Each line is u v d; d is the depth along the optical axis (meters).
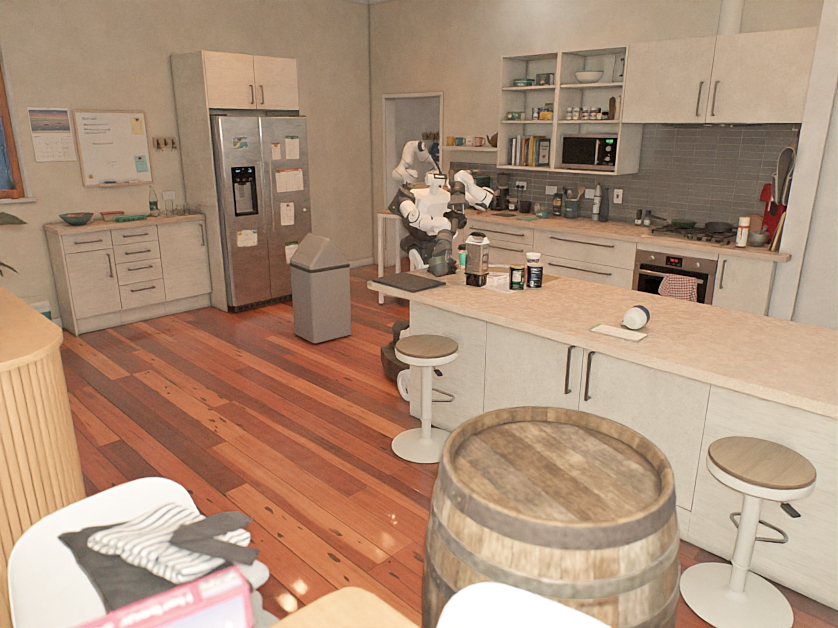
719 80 4.175
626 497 1.397
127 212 5.480
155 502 1.592
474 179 5.930
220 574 0.966
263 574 1.331
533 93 5.634
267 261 5.788
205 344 4.890
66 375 4.277
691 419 2.464
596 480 1.464
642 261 4.620
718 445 2.189
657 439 2.589
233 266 5.541
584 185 5.476
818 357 2.207
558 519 1.318
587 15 5.140
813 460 2.177
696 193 4.811
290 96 5.752
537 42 5.517
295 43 6.337
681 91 4.362
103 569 1.149
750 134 4.459
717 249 4.204
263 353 4.703
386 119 7.086
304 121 5.763
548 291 3.070
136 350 4.754
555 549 1.260
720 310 2.765
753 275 4.100
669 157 4.900
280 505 2.828
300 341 4.967
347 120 7.018
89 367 4.419
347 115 7.003
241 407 3.805
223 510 2.789
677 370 2.151
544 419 1.768
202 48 5.659
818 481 2.180
